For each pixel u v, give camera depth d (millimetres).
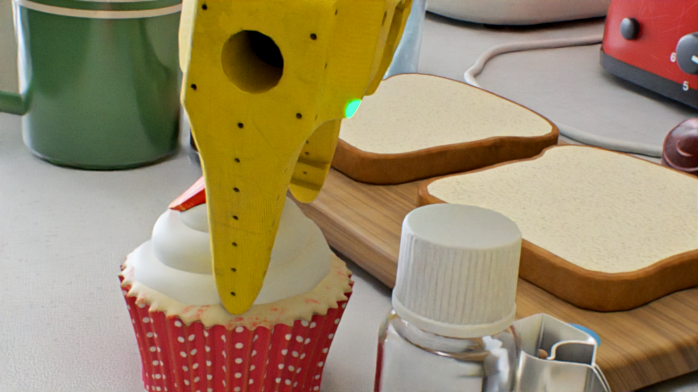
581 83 708
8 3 569
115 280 411
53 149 510
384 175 467
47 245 435
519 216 411
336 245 434
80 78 493
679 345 359
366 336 384
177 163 528
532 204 423
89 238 443
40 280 407
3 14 571
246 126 260
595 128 622
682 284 391
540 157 474
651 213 423
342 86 264
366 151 467
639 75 685
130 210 472
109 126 503
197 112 261
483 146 489
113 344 368
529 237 394
